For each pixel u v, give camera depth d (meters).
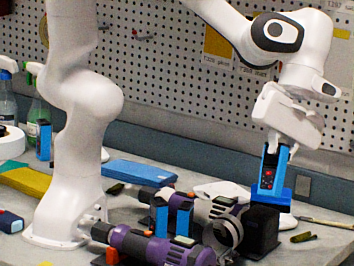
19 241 2.145
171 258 1.952
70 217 2.128
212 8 2.021
